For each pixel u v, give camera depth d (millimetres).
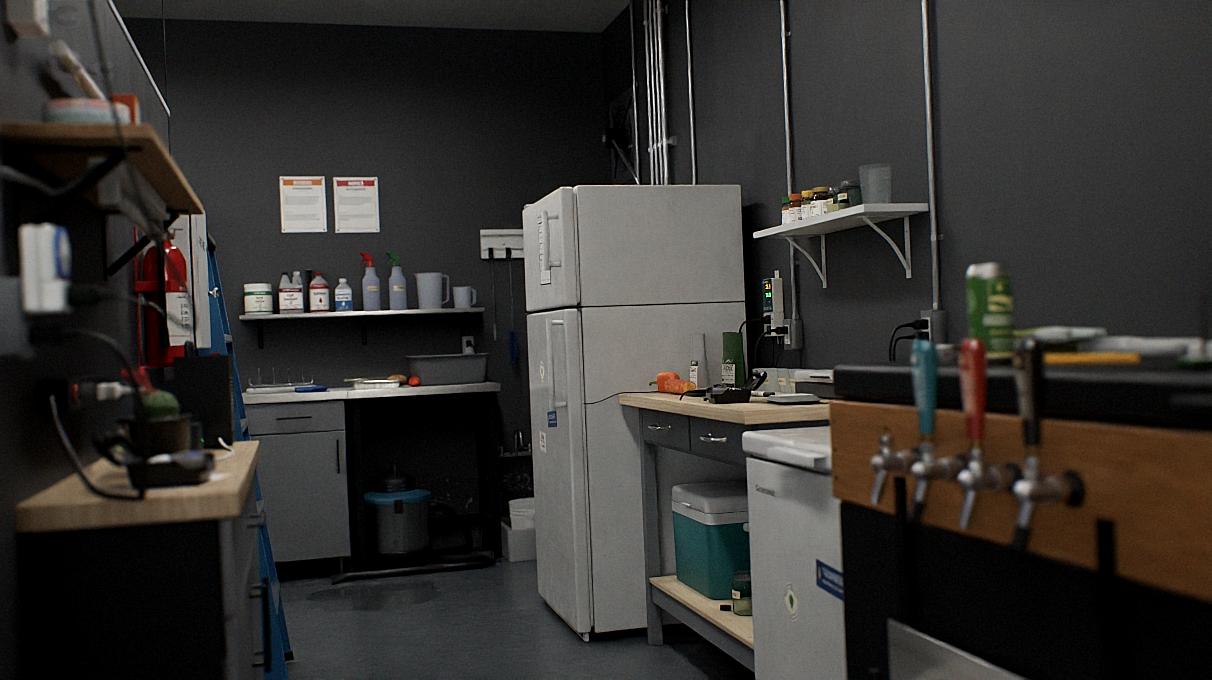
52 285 1489
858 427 2022
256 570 2464
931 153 3113
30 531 1610
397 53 6047
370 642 4277
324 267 5943
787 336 3995
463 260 6134
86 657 1639
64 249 1512
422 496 5678
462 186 6134
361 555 5543
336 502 5496
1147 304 2374
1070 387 1467
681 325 4230
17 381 1647
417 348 6067
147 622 1661
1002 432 1609
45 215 1697
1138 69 2371
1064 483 1447
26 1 1675
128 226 2847
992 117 2867
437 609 4767
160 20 5738
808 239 3914
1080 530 1456
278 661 3541
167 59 5746
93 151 1721
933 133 3116
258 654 2194
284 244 5891
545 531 4599
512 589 5093
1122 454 1376
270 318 5708
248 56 5848
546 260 4132
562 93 6282
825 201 3494
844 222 3402
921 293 3225
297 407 5450
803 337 3985
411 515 5641
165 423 1954
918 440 1828
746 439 2885
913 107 3226
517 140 6214
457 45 6131
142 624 1659
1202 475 1255
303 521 5455
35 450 1741
